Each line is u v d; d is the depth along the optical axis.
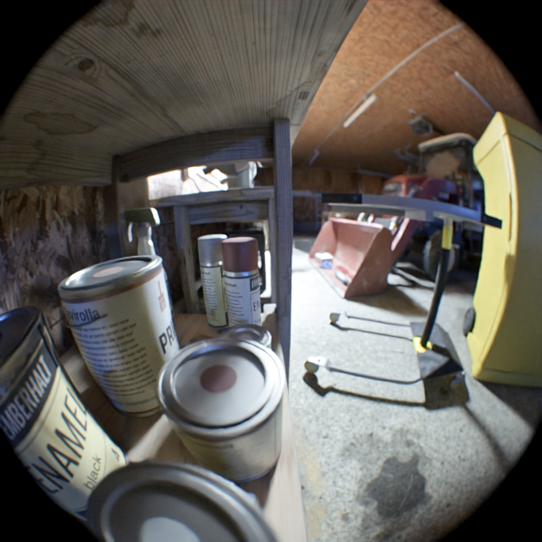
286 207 0.434
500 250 0.458
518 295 0.299
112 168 0.408
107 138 0.280
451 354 0.558
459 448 0.233
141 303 0.188
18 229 0.125
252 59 0.167
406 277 2.023
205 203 0.820
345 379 0.766
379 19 0.430
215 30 0.099
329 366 0.768
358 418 0.556
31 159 0.105
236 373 0.151
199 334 0.408
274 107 0.322
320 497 0.292
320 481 0.346
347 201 0.618
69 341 0.279
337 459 0.413
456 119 1.405
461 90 0.731
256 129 0.422
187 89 0.218
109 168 0.393
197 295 0.935
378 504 0.209
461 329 0.889
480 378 0.446
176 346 0.260
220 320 0.423
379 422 0.513
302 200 7.535
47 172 0.167
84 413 0.088
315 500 0.284
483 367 0.447
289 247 0.460
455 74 0.506
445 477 0.165
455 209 0.392
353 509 0.223
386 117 2.383
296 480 0.129
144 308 0.192
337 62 1.308
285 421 0.210
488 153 0.423
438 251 1.584
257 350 0.175
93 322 0.139
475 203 1.420
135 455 0.127
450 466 0.192
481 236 1.580
